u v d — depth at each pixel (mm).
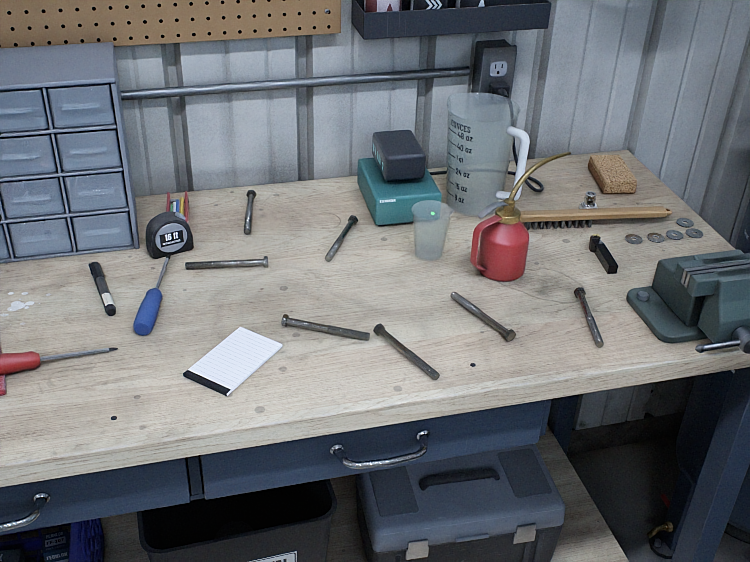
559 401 2167
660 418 2400
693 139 1902
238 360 1260
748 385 1437
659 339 1335
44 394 1199
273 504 1915
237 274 1446
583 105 1785
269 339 1302
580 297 1401
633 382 1301
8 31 1410
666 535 2127
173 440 1140
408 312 1375
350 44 1590
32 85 1306
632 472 2341
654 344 1327
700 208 2041
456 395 1224
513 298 1414
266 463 1252
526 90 1733
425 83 1691
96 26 1439
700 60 1795
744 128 1920
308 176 1737
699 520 1626
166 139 1603
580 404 2287
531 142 1818
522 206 1657
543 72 1729
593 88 1769
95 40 1451
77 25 1431
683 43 1763
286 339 1311
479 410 1301
